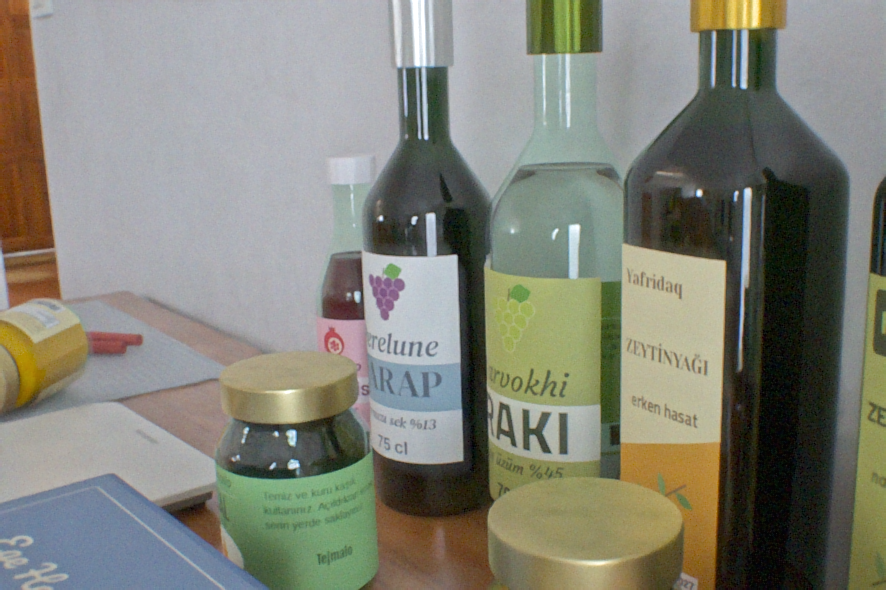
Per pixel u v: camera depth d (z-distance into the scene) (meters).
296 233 0.882
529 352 0.460
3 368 0.714
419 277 0.529
